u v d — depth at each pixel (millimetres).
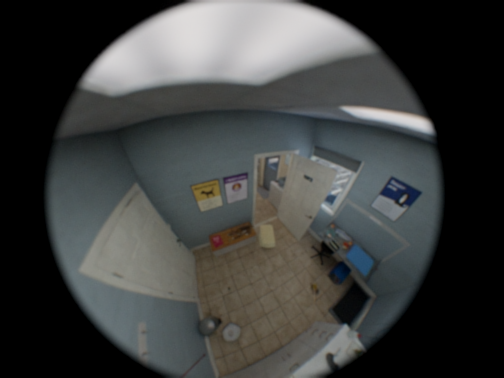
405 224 793
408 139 620
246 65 218
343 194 1669
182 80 251
